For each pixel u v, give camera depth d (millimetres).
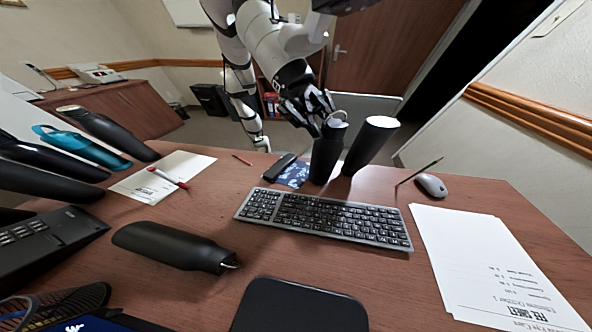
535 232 332
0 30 1085
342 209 359
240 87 455
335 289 258
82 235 307
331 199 389
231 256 269
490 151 696
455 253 298
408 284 263
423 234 328
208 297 251
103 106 1378
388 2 1138
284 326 218
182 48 1825
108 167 472
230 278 271
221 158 545
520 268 279
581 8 522
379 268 281
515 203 391
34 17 1190
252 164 518
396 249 292
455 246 309
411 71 1505
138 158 502
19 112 416
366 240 304
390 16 1200
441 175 473
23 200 452
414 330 221
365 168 500
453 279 266
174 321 229
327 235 312
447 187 434
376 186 438
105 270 281
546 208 495
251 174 480
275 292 247
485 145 723
